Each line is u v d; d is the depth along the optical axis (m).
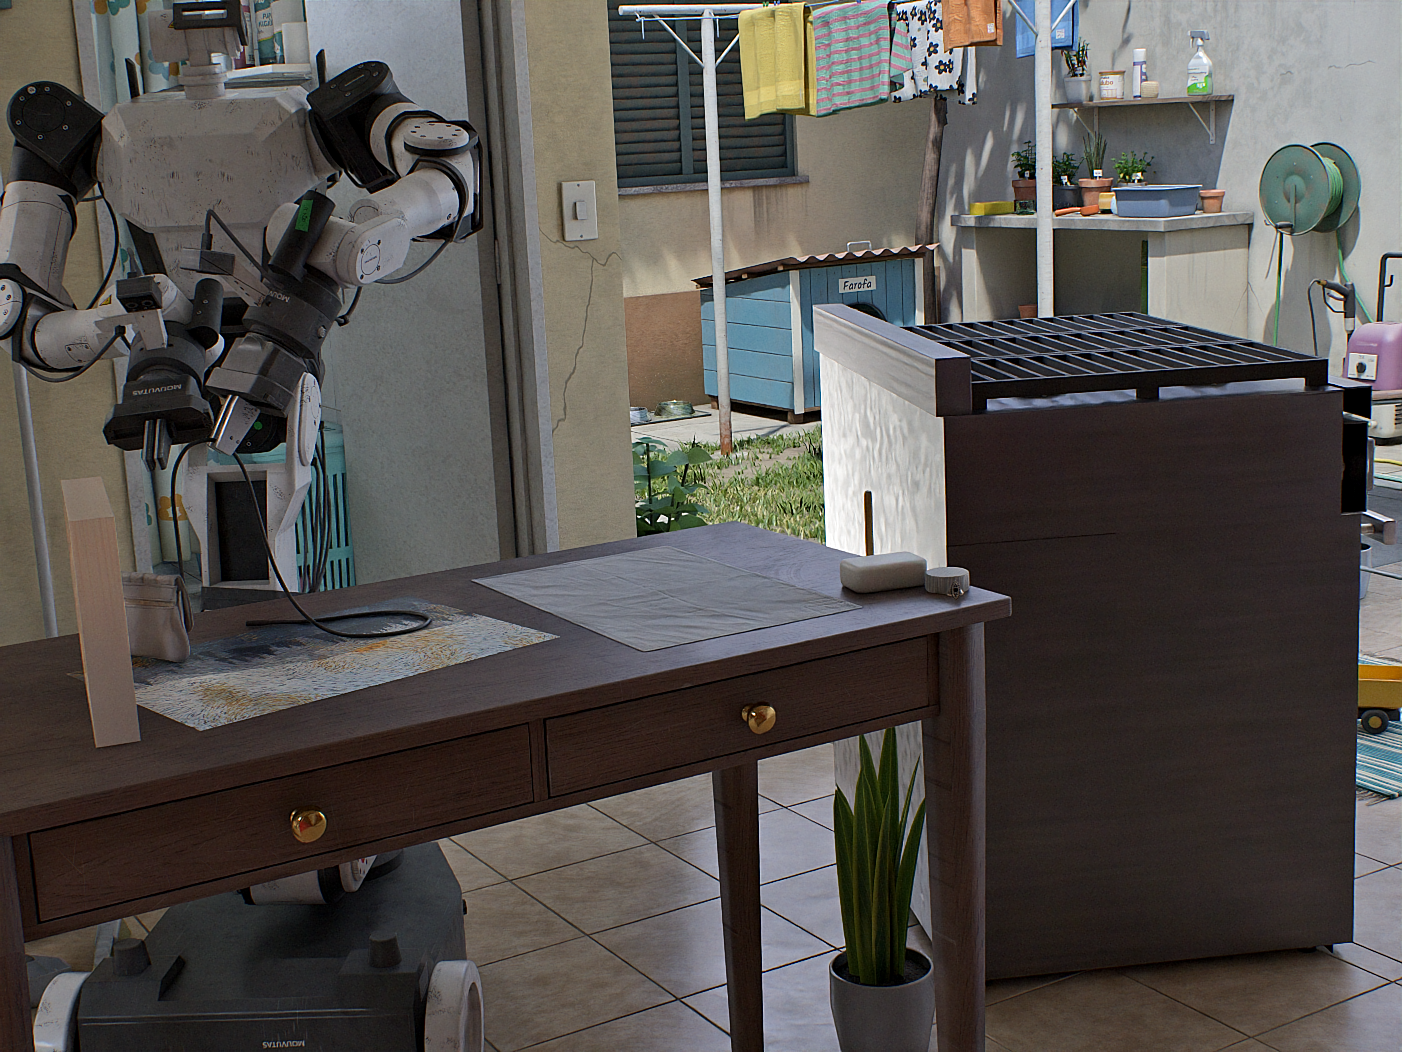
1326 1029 2.756
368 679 1.927
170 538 5.657
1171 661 2.856
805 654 1.993
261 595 2.614
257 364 2.064
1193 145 8.263
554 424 4.007
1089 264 8.916
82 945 3.260
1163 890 2.926
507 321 4.011
